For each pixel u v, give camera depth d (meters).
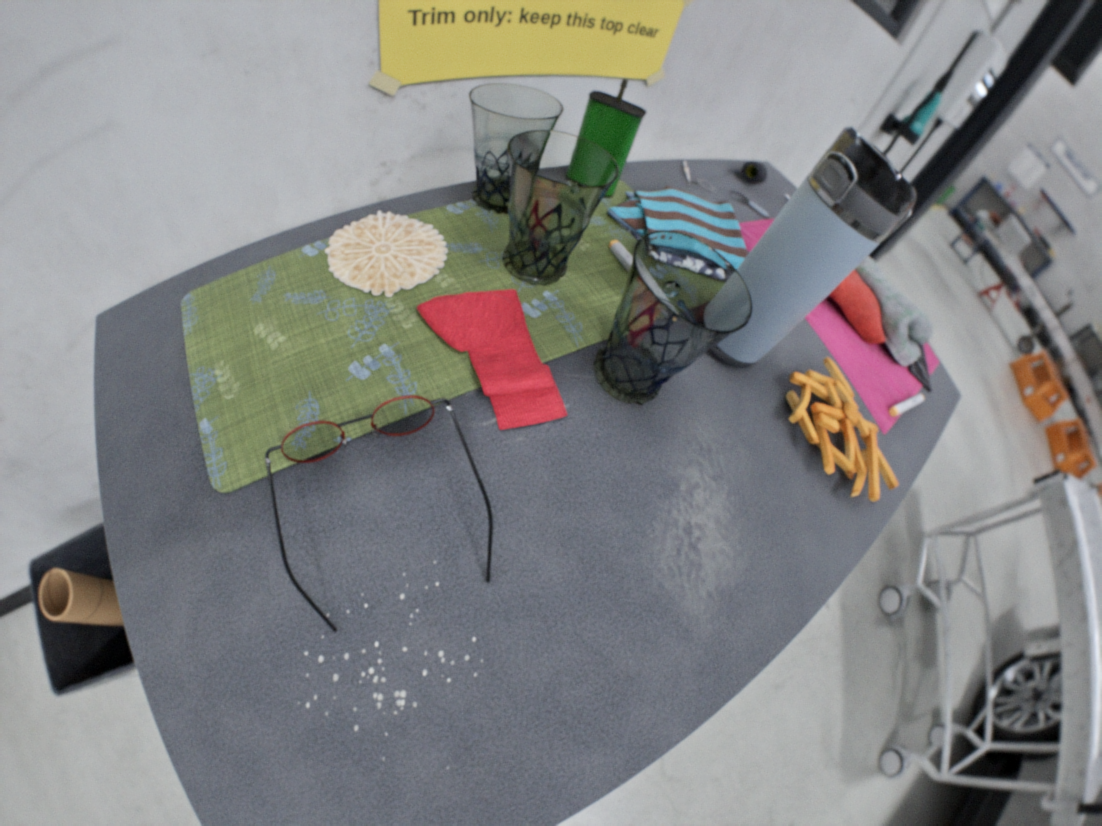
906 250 2.241
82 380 0.454
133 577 0.263
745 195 0.562
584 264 0.427
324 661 0.262
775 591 0.310
